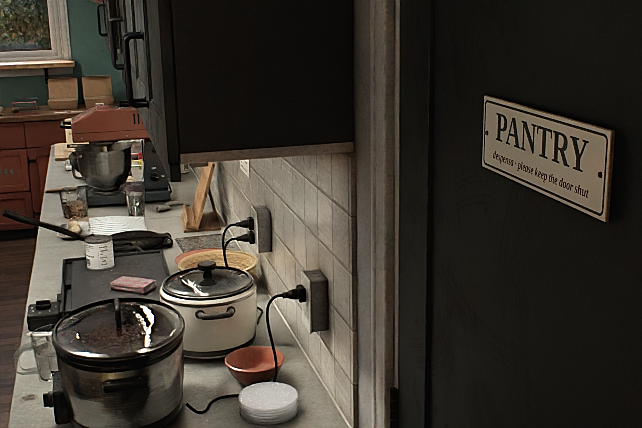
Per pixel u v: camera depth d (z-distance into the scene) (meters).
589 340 0.866
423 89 1.214
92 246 2.475
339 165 1.623
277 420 1.737
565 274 0.900
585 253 0.860
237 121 1.483
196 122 1.465
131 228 3.009
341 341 1.717
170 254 2.799
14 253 5.839
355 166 1.555
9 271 5.477
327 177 1.714
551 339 0.940
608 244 0.819
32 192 6.043
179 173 1.479
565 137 0.852
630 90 0.766
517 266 1.003
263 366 1.934
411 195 1.296
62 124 3.365
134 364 1.597
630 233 0.784
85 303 2.242
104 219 3.069
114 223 3.021
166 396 1.665
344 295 1.667
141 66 2.047
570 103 0.863
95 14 6.323
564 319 0.910
